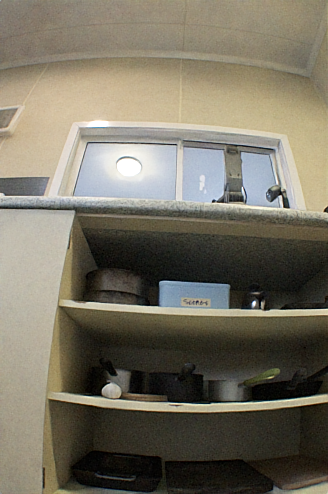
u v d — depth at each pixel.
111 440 1.098
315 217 0.848
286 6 1.812
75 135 1.862
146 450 1.083
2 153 1.824
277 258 1.104
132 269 1.252
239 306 1.390
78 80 2.206
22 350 0.669
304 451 1.016
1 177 1.727
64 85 2.176
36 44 2.235
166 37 2.241
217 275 1.269
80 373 0.946
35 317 0.709
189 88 2.153
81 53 2.371
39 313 0.715
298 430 1.113
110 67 2.297
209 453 1.079
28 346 0.675
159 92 2.116
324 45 1.987
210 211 0.846
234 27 2.092
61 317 0.764
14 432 0.571
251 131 1.917
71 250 0.841
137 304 0.896
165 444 1.098
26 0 1.788
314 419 1.017
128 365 1.257
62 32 2.152
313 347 1.166
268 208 0.857
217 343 1.111
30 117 1.990
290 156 1.828
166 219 0.872
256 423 1.139
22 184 1.691
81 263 0.955
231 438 1.110
